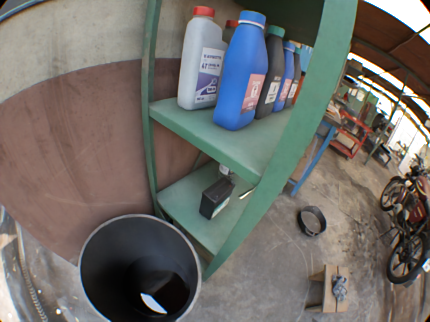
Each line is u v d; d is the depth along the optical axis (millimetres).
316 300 675
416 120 3032
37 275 402
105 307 254
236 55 233
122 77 296
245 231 307
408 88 1637
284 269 881
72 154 286
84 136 295
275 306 673
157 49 316
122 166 439
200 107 383
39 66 127
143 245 604
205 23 240
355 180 1925
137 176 512
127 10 194
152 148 487
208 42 275
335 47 95
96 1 130
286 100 543
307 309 612
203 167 800
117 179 446
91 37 181
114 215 505
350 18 65
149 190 603
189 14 302
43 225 258
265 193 234
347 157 2365
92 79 242
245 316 625
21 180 176
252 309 661
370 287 640
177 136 569
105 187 419
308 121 152
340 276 613
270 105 419
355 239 1084
